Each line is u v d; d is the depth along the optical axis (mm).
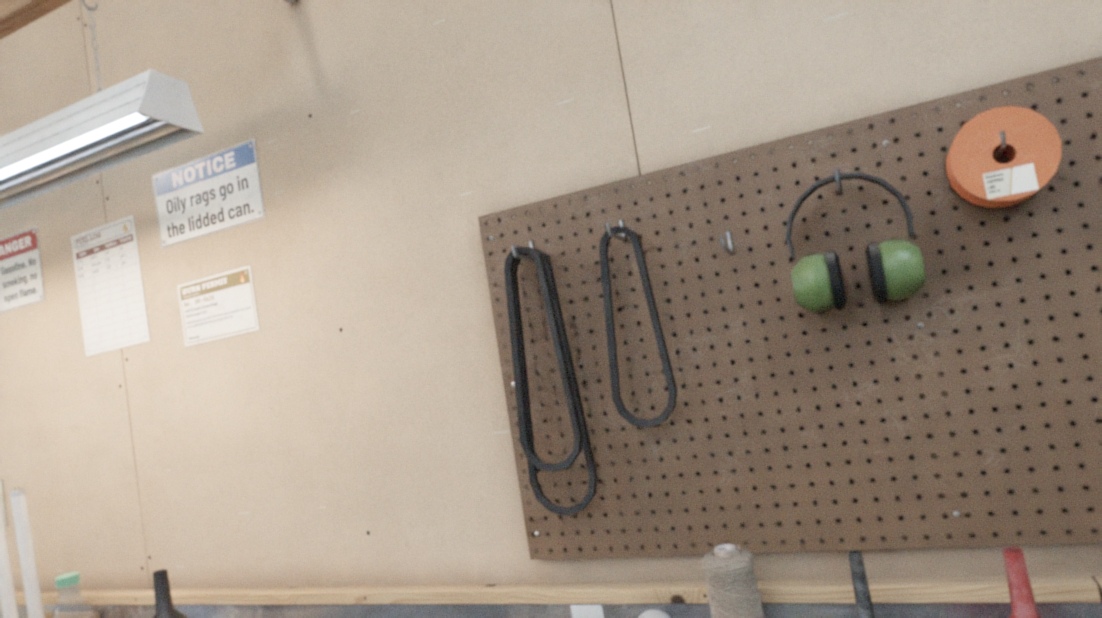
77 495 1594
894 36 917
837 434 926
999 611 849
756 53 988
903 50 913
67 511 1608
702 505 998
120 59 1525
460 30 1181
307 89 1315
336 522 1294
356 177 1271
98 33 1554
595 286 1061
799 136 943
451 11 1188
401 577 1237
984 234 858
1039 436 836
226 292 1401
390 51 1239
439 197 1200
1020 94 842
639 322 1059
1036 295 836
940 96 897
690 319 1004
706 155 1017
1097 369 813
